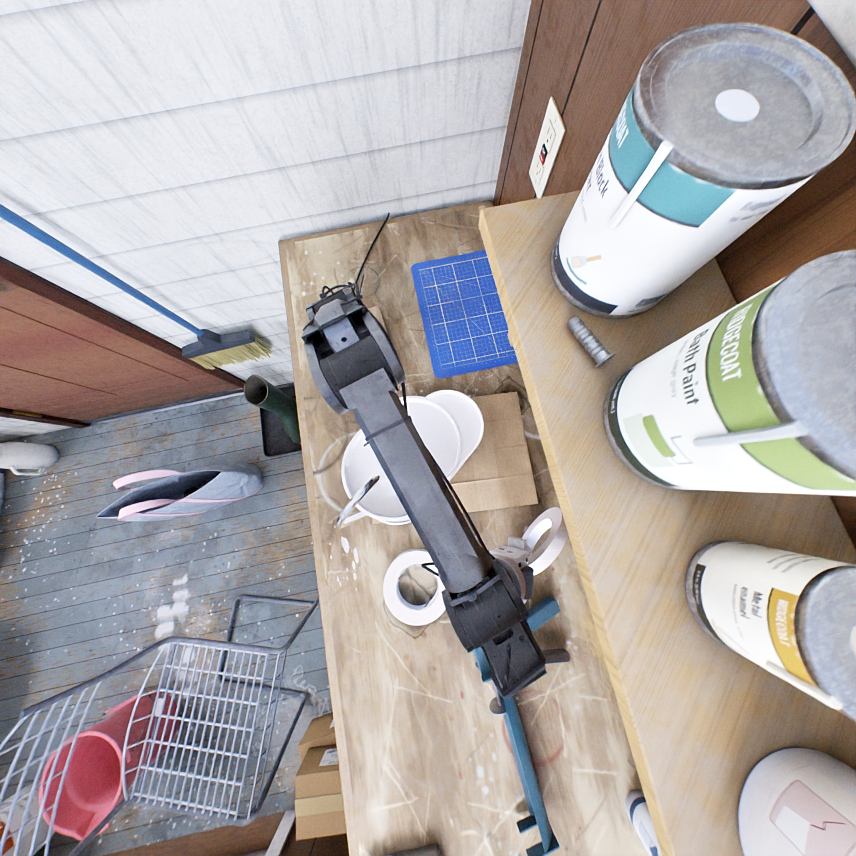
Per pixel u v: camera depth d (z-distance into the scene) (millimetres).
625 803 488
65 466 1536
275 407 1339
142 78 448
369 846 483
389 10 435
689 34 160
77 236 649
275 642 1347
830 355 124
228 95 485
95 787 1127
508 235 278
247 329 1086
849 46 168
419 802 494
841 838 149
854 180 183
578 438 237
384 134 584
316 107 523
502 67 523
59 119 472
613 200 182
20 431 1499
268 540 1440
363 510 376
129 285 737
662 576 215
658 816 190
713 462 160
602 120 367
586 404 243
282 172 611
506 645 310
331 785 1030
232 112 506
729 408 137
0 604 1403
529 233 278
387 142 599
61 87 440
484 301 684
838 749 192
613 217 184
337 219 739
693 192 151
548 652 520
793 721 195
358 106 534
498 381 646
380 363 289
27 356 981
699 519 223
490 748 508
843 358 124
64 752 1087
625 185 171
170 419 1578
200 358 1114
